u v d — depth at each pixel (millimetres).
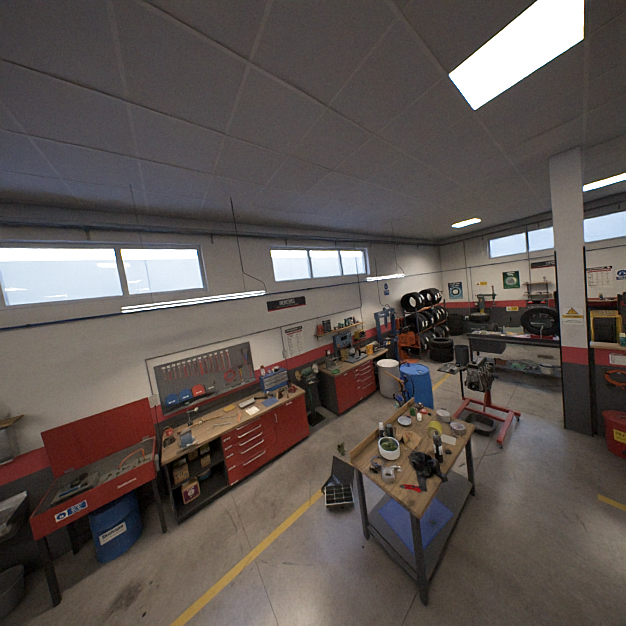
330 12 1008
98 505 2049
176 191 2354
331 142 1910
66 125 1394
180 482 2477
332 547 2025
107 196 2266
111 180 2013
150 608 1780
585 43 1323
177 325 2994
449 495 2195
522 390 4072
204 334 3203
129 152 1700
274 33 1059
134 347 2701
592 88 1702
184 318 3049
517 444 2883
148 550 2218
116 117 1387
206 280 3289
